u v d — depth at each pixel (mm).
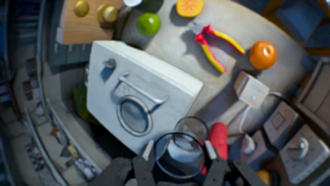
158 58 362
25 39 674
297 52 192
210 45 292
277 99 254
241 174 76
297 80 212
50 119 1087
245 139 279
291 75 218
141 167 92
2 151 352
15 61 659
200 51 309
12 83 706
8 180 265
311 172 86
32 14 535
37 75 915
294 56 200
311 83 152
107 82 307
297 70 206
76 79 1759
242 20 235
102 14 291
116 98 310
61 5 715
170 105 246
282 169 156
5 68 451
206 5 258
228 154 366
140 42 373
